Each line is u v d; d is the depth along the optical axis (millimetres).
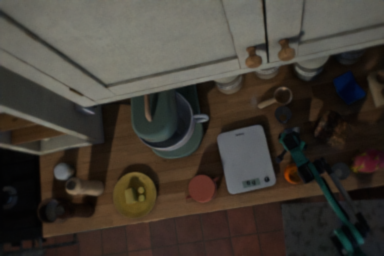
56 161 1482
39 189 1508
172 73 800
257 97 1369
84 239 2345
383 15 699
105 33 613
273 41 719
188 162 1373
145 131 1087
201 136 1348
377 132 1261
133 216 1359
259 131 1324
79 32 598
